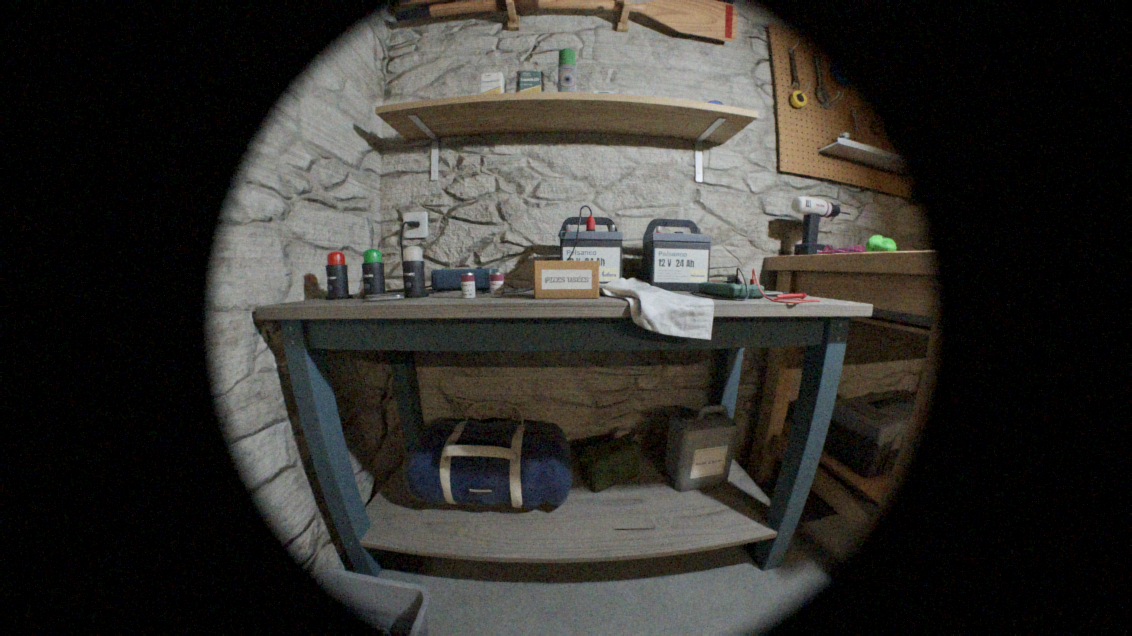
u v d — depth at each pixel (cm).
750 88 85.5
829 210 79.5
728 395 95.8
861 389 107.5
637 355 100.7
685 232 93.9
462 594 60.8
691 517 70.6
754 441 104.0
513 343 51.8
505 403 92.3
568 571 69.6
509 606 58.8
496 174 88.9
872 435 63.9
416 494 68.1
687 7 73.4
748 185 91.6
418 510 71.5
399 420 101.2
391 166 86.8
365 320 50.2
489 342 51.6
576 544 63.7
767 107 86.7
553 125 81.8
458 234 91.7
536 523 70.2
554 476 70.5
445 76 82.2
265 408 47.2
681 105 68.3
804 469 57.8
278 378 51.2
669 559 72.1
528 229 92.3
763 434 98.9
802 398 59.1
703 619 53.6
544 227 92.4
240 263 42.1
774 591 57.3
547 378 101.0
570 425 104.4
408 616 51.2
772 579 60.9
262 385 47.0
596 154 88.8
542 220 91.9
